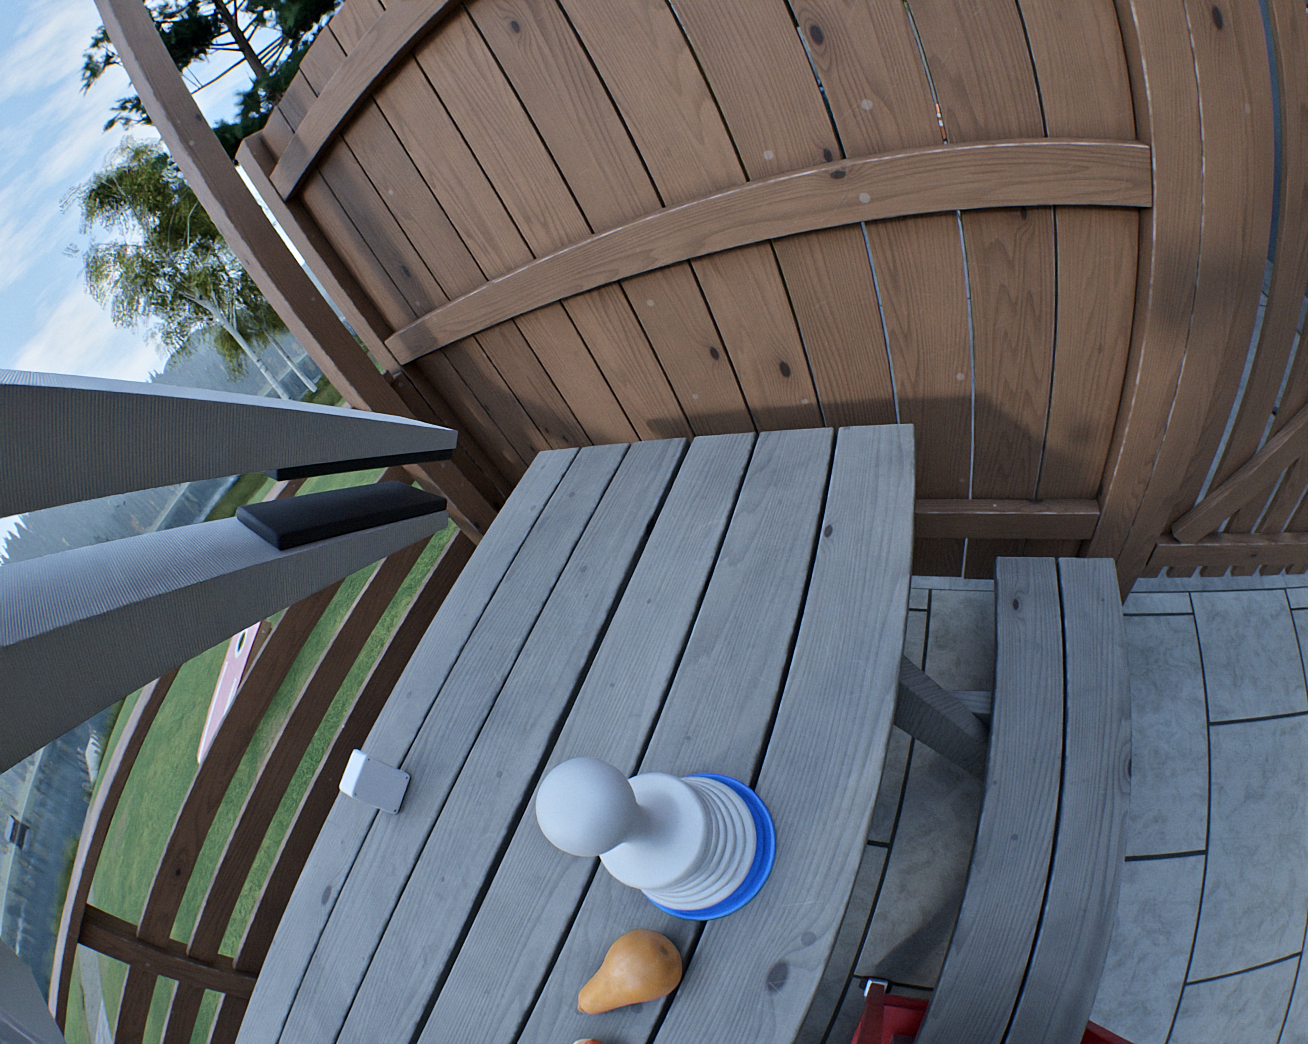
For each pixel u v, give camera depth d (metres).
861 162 0.508
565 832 0.229
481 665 0.668
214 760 0.757
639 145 0.633
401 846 0.499
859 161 0.509
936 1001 0.340
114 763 0.530
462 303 0.979
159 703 0.638
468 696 0.637
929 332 0.693
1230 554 0.574
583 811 0.232
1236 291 0.318
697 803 0.312
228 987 0.540
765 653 0.500
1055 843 0.409
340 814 0.571
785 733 0.431
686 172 0.648
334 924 0.432
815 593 0.521
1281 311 0.265
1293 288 0.225
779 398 0.933
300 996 0.347
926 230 0.570
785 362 0.863
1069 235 0.457
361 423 0.054
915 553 1.111
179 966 0.451
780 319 0.797
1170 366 0.452
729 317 0.835
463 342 1.140
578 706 0.554
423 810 0.529
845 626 0.478
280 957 0.400
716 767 0.437
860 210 0.561
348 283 1.072
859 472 0.606
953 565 1.085
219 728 0.788
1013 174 0.418
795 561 0.562
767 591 0.552
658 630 0.582
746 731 0.450
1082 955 0.274
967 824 0.770
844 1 0.362
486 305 0.962
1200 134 0.204
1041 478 0.785
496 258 0.902
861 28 0.384
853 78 0.445
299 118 0.698
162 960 0.418
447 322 1.043
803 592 0.535
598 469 0.871
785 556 0.573
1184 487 0.597
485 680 0.645
